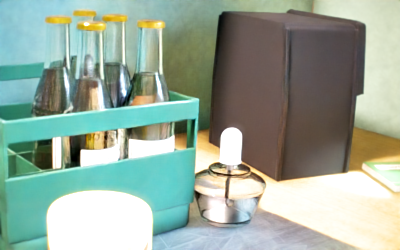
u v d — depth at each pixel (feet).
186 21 3.959
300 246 2.288
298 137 3.268
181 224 2.373
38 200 1.965
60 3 3.357
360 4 4.391
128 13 3.662
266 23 3.255
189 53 4.036
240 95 3.518
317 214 2.868
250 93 3.424
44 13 3.309
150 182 2.233
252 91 3.404
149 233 1.660
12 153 2.435
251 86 3.409
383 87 4.346
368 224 2.775
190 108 2.269
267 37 3.244
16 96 3.315
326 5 4.616
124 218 1.608
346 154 3.442
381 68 4.337
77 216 1.601
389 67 4.287
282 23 3.132
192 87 4.119
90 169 2.063
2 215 1.930
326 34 3.222
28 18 3.254
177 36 3.940
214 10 4.090
